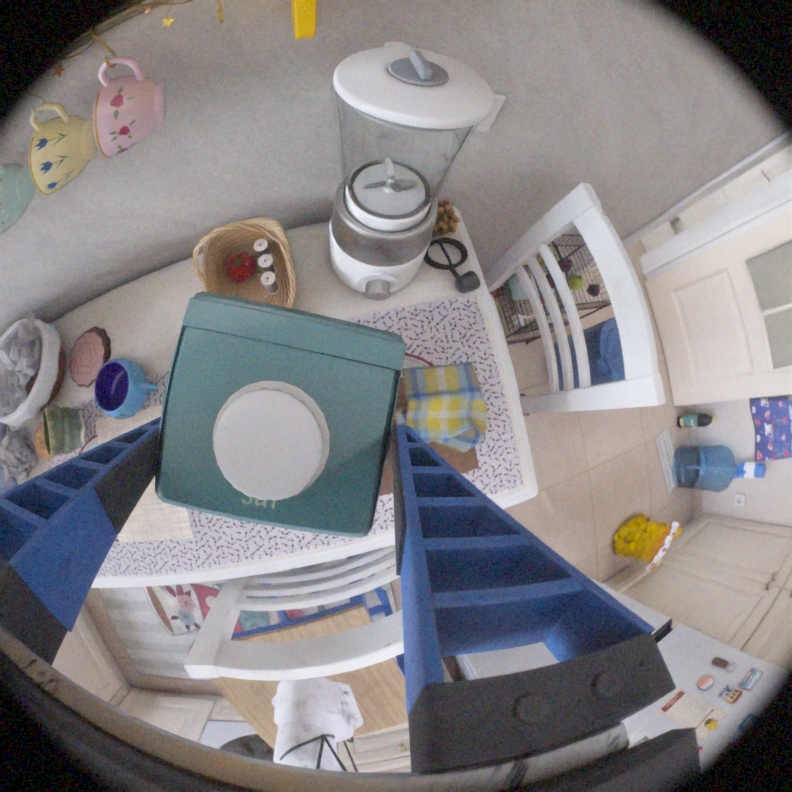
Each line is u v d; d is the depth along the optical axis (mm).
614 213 746
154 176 326
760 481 1027
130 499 73
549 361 750
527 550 58
